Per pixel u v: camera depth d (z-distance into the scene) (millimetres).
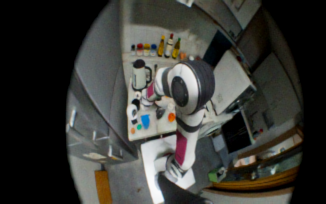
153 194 465
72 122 71
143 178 1111
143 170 1158
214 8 311
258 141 1669
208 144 1933
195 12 489
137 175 1083
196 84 96
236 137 1868
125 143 588
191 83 97
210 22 583
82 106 102
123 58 520
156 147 598
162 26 529
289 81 609
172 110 777
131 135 535
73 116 75
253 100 1694
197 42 781
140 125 575
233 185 1107
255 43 829
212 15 342
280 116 926
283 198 213
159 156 585
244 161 2429
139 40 540
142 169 1156
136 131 564
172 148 653
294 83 481
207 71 110
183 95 111
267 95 1173
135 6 288
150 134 609
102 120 231
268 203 325
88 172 421
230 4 261
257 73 1301
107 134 270
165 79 150
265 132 1465
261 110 1532
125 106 682
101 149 335
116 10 170
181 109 132
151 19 438
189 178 621
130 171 1049
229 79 791
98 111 209
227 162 2020
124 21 334
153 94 227
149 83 767
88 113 133
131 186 970
